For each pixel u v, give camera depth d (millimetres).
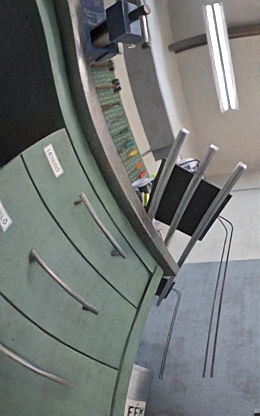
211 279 1437
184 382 918
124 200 405
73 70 135
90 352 273
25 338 126
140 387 633
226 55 1411
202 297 1330
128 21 127
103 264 358
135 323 442
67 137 216
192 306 1284
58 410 130
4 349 66
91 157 300
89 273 313
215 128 2342
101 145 292
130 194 410
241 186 2460
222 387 894
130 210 429
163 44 1152
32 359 126
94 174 318
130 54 719
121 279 416
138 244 496
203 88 1900
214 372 958
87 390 226
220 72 1553
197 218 529
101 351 305
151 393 860
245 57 1607
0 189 87
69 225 262
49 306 199
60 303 227
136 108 1115
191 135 2295
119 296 401
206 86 1883
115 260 400
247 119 2259
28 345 128
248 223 1868
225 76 1618
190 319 1213
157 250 542
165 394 862
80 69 144
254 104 2101
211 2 888
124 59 737
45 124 198
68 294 250
